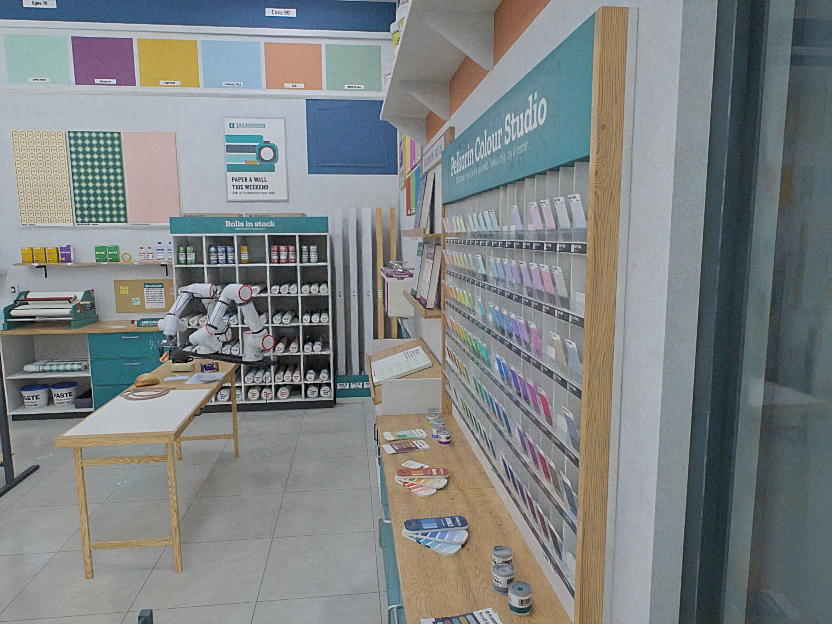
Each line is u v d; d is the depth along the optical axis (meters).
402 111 3.796
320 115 5.986
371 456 4.607
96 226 5.872
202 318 5.604
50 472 4.338
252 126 5.910
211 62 5.793
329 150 6.046
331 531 3.444
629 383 1.154
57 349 5.996
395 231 5.966
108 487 4.071
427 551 1.767
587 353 1.174
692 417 1.044
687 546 1.069
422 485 2.212
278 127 5.941
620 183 1.126
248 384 5.744
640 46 1.081
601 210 1.130
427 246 3.798
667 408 1.041
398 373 3.438
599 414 1.190
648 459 1.087
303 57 5.888
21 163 5.692
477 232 2.226
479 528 1.903
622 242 1.144
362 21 5.906
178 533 3.001
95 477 4.242
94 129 5.743
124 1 5.624
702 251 1.003
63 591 2.878
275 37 5.830
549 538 1.473
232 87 5.849
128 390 3.612
